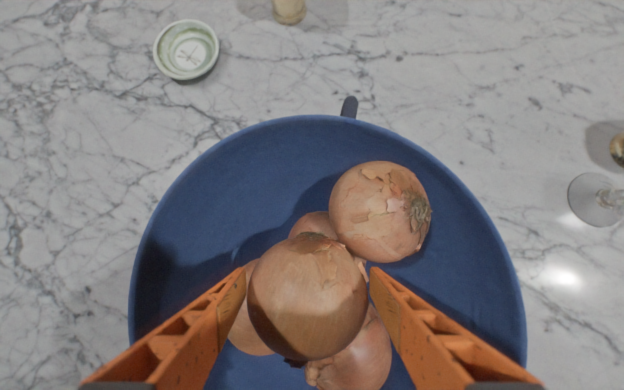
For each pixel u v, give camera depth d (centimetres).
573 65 33.8
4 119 34.8
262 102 34.1
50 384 28.9
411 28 35.4
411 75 34.2
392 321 10.1
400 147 17.1
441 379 6.6
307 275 11.6
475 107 33.1
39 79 35.7
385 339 16.6
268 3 36.8
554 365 27.8
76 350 29.4
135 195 32.4
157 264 17.0
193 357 7.6
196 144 33.4
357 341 15.7
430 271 19.9
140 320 15.6
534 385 5.6
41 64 36.1
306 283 11.4
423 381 7.6
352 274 12.6
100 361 29.2
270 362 20.6
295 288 11.4
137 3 37.4
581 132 32.2
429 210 15.0
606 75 33.4
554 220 30.4
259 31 36.0
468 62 34.3
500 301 15.5
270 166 20.6
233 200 20.9
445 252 18.8
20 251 31.6
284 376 20.1
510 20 35.2
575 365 27.7
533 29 34.8
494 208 30.9
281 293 11.4
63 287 30.7
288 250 13.0
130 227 31.7
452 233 18.0
